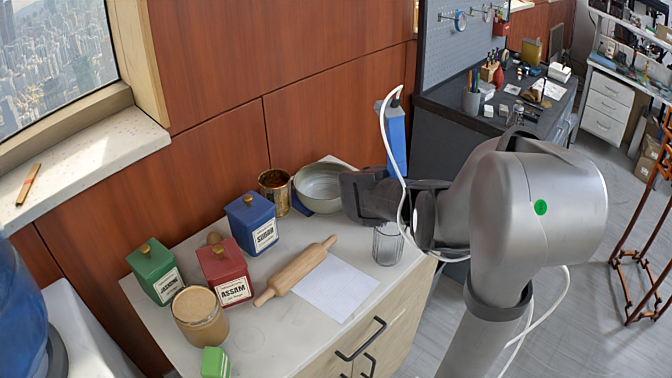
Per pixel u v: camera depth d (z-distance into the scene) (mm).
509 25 1595
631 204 1983
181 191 842
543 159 175
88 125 787
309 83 990
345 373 853
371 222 602
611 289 1483
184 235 899
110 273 772
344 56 1040
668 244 1613
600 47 2424
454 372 270
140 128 757
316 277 774
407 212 508
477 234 196
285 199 883
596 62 2160
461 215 333
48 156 698
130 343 890
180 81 727
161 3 617
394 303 851
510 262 169
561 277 1624
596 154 2499
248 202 780
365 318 756
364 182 593
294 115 1002
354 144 1249
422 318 1562
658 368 990
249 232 774
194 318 604
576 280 1588
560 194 160
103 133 755
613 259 1583
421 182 473
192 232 914
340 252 827
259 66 854
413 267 797
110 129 767
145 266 668
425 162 1424
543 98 1335
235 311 710
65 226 647
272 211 799
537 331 1404
